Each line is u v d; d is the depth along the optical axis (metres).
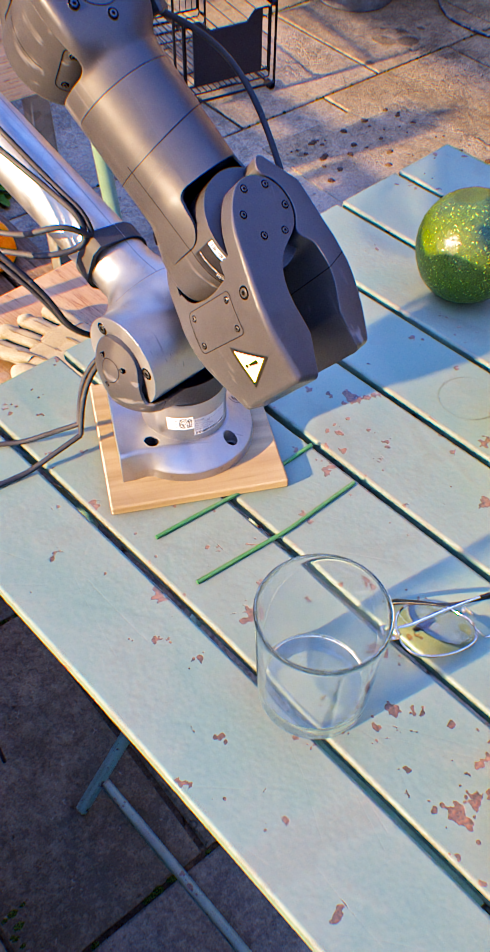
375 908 0.494
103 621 0.604
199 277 0.541
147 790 1.266
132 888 1.184
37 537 0.647
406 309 0.824
